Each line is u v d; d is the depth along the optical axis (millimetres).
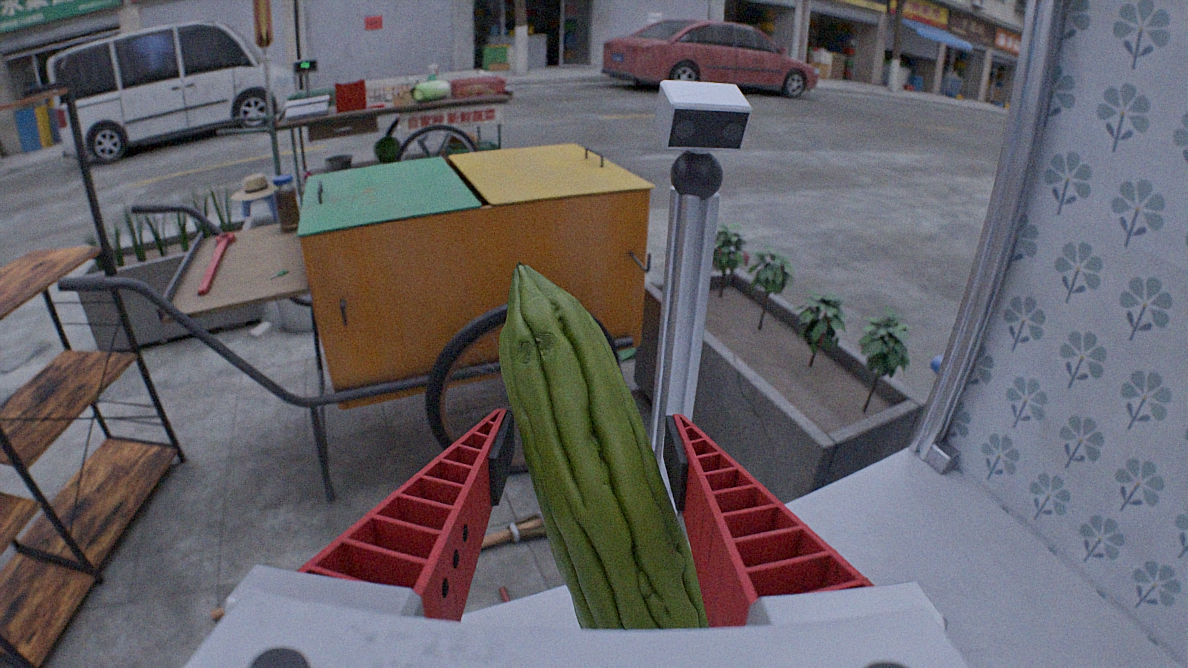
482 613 458
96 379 1250
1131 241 383
